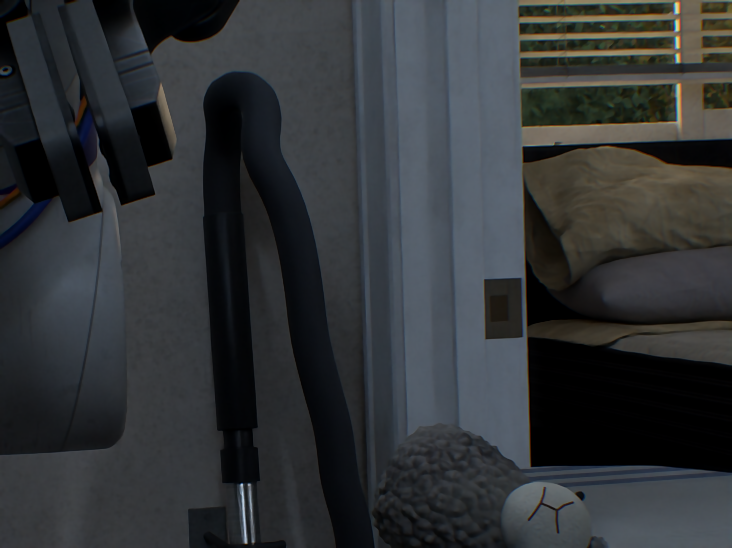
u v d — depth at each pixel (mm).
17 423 1202
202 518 2236
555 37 5095
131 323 2207
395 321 2128
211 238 2176
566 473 1102
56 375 1185
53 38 668
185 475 2232
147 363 2214
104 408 1202
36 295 1176
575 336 4553
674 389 4070
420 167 2116
